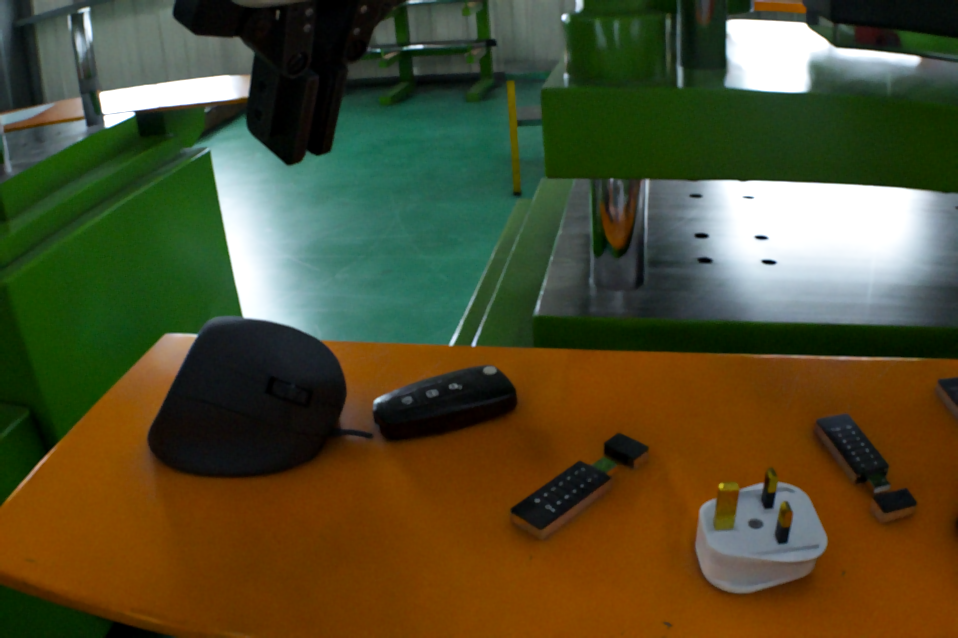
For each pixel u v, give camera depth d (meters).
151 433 0.408
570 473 0.377
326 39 0.282
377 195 3.353
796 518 0.316
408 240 2.865
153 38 5.807
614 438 0.399
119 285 1.228
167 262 1.367
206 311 1.507
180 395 0.396
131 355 1.266
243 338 0.402
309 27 0.258
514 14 5.257
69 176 1.215
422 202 3.226
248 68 5.794
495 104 4.768
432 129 4.312
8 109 5.795
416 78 5.581
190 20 0.228
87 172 1.266
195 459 0.404
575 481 0.371
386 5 0.287
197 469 0.403
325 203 3.317
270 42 0.257
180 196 1.397
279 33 0.255
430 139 4.120
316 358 0.415
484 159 3.713
